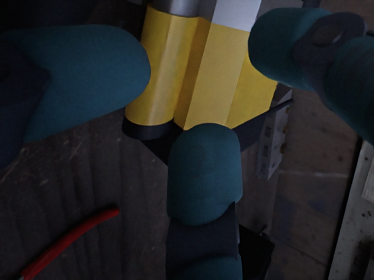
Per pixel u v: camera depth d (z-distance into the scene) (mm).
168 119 204
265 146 553
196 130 74
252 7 197
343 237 739
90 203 233
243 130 249
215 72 203
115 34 55
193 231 63
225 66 204
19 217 185
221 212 67
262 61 62
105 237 257
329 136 707
